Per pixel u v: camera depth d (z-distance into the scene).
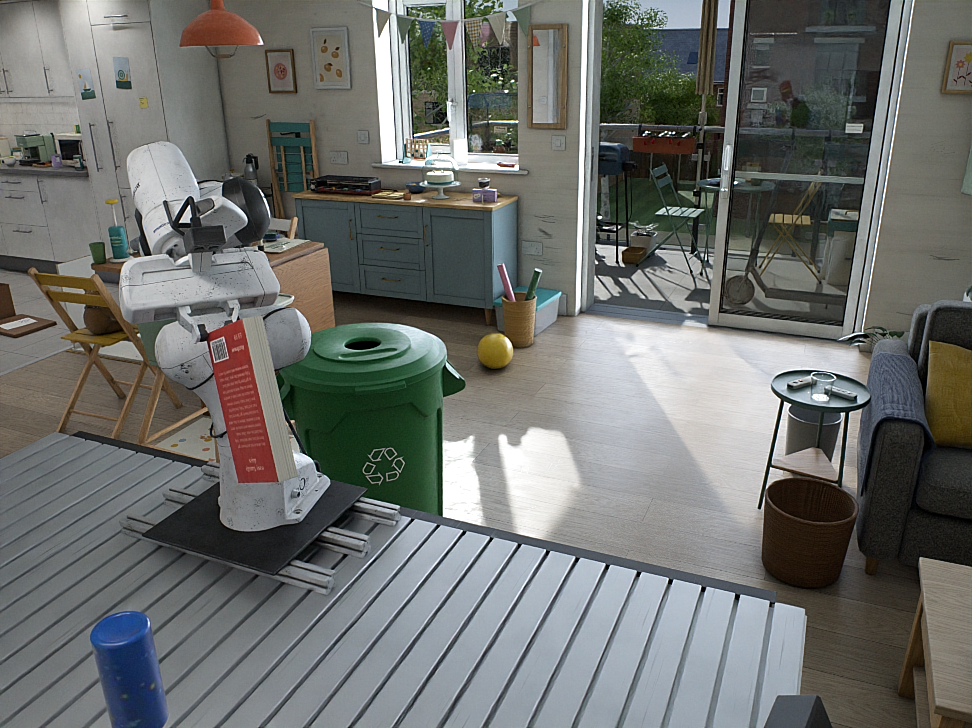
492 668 1.122
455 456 3.520
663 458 3.475
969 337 2.743
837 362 4.506
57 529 1.464
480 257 5.002
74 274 4.750
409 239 5.157
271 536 1.375
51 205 6.217
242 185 1.147
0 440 3.714
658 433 3.703
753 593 1.272
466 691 1.081
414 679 1.103
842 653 2.326
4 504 1.548
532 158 5.087
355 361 2.581
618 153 6.381
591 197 5.184
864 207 4.515
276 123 5.676
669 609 1.235
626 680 1.096
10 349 4.899
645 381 4.286
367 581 1.313
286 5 5.410
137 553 1.391
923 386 2.892
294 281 3.976
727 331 5.028
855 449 3.522
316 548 1.403
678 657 1.136
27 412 4.010
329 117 5.583
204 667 1.127
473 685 1.092
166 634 1.193
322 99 5.555
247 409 0.939
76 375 4.476
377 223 5.221
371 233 5.259
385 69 5.409
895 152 4.241
